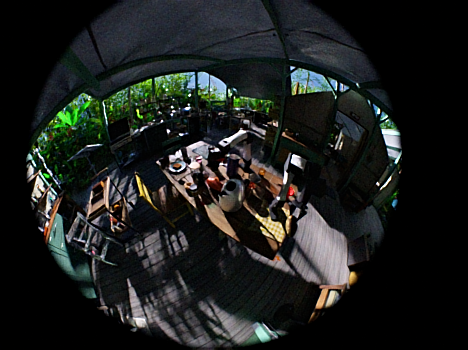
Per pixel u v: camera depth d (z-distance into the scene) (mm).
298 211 1138
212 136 3760
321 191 178
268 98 4771
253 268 579
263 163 2364
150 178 1901
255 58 1376
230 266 657
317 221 798
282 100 1653
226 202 581
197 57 1380
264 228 509
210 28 339
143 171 2079
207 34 477
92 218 257
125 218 776
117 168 2105
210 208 683
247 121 6292
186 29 302
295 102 1535
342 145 1802
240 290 325
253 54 1141
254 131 4479
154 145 2598
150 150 2549
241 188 550
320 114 1117
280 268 453
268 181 885
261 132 4444
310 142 1512
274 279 340
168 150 1551
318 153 1190
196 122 3626
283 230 454
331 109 783
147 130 2233
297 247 615
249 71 2285
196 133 3726
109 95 1081
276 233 452
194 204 708
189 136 3511
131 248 610
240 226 552
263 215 599
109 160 2731
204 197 766
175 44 603
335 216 611
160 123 2452
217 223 581
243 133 714
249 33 395
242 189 552
